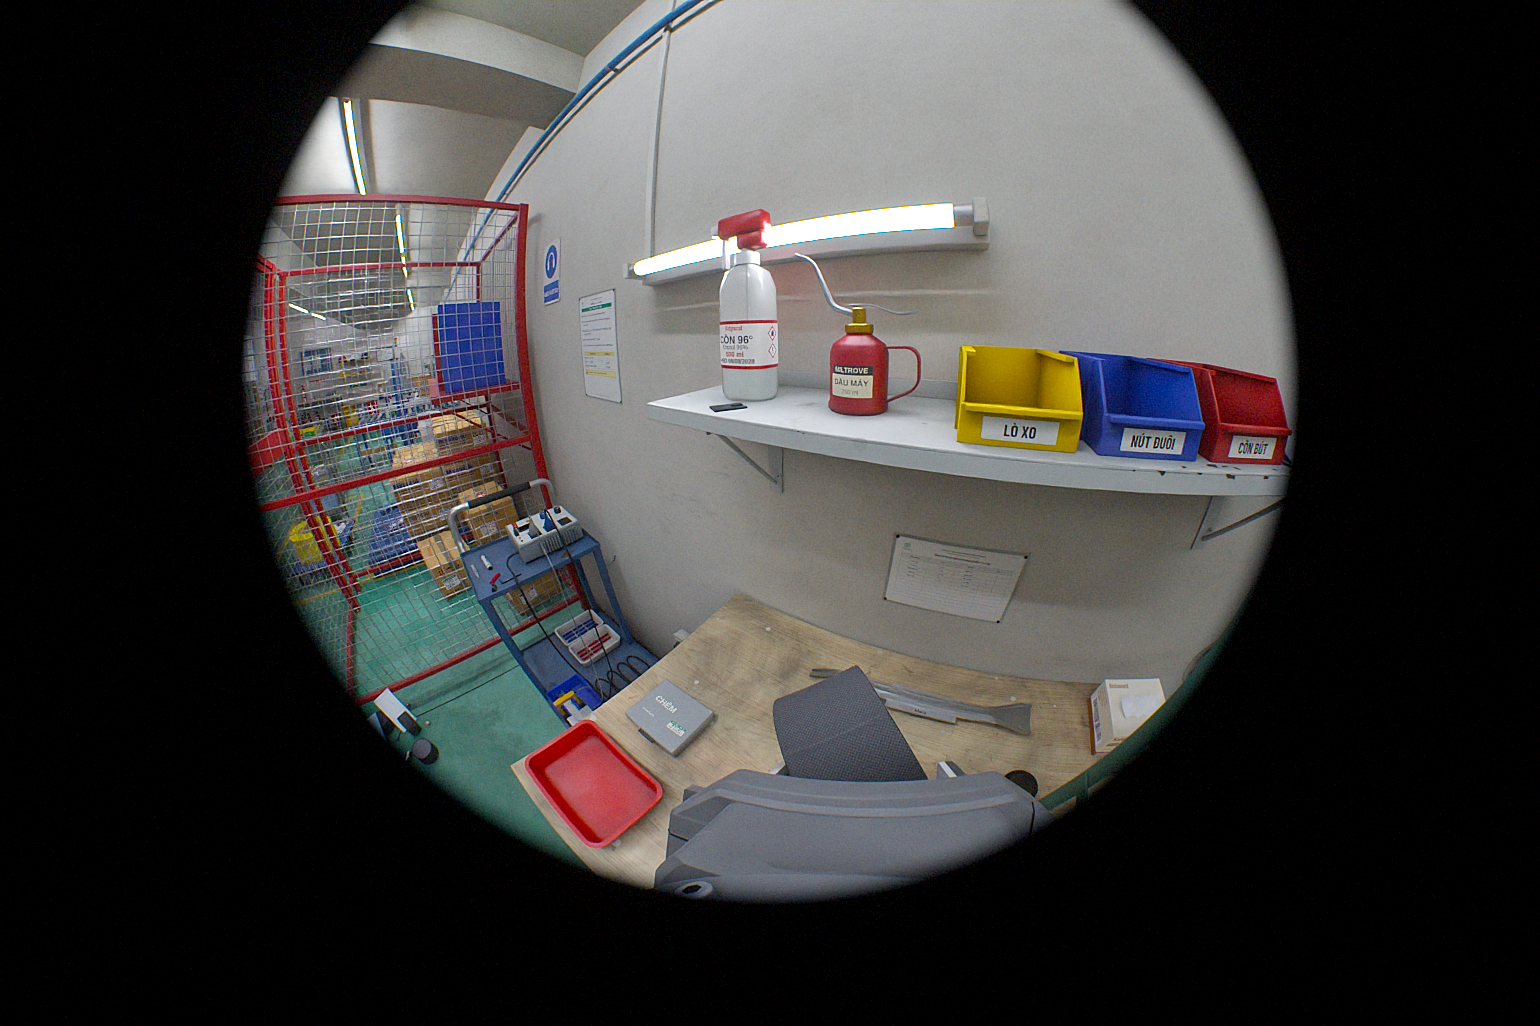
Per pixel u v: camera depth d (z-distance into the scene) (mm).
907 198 383
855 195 421
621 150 693
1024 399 327
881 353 331
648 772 242
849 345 334
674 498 752
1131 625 240
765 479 588
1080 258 276
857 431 288
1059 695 267
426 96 492
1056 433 196
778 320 523
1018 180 298
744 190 517
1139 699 146
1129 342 255
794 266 492
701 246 482
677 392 680
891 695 356
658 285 666
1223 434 104
